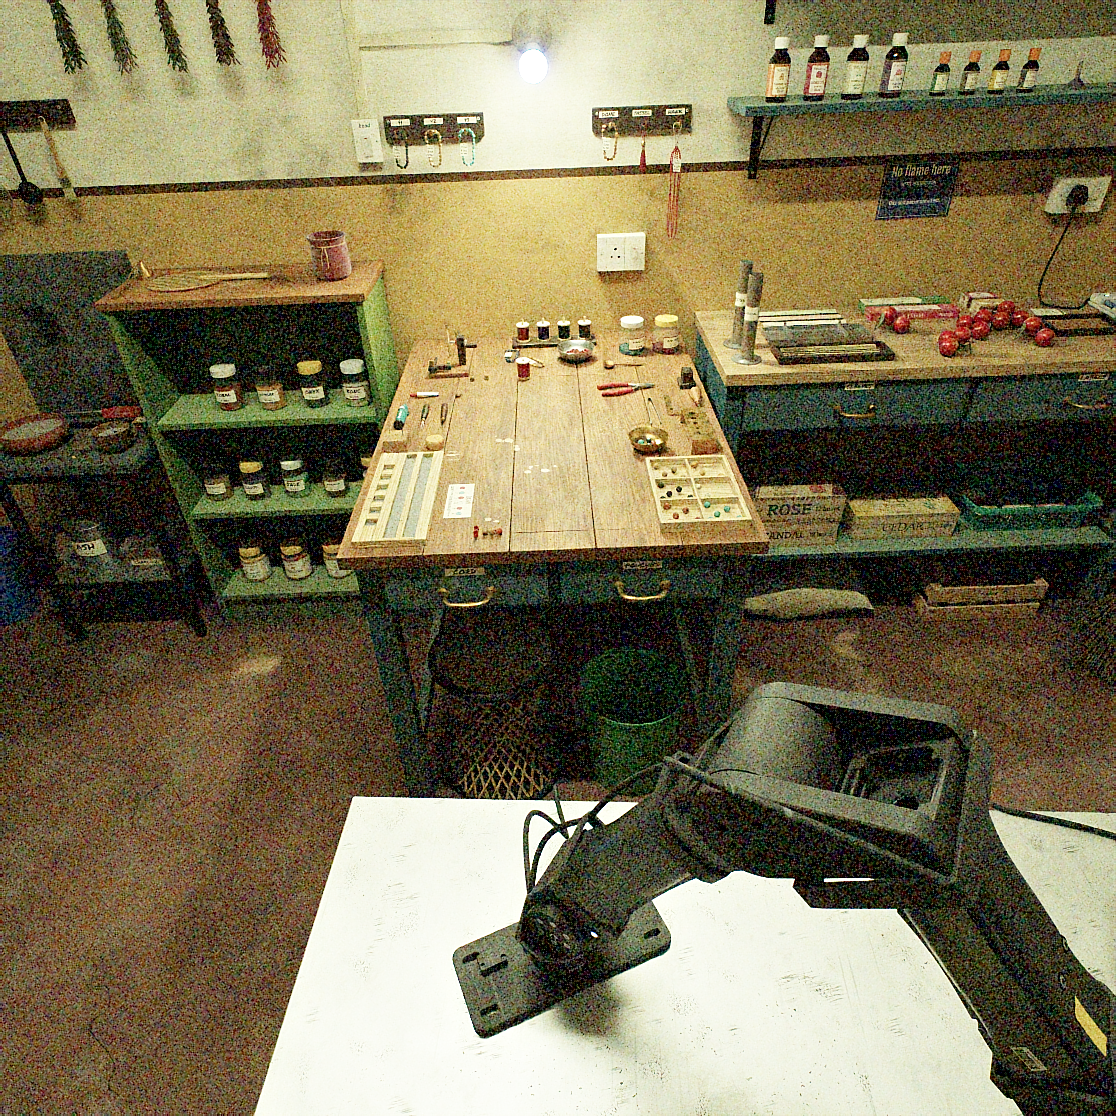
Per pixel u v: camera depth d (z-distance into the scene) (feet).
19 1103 4.444
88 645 7.680
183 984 4.960
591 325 6.982
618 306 6.882
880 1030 2.035
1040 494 7.558
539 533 4.393
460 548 4.297
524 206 6.363
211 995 4.899
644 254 6.503
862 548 6.933
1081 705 6.624
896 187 6.327
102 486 7.889
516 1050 2.025
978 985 1.231
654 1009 2.096
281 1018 4.773
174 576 7.261
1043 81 5.904
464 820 2.601
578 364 6.415
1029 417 6.047
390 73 5.781
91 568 7.468
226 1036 4.699
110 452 6.667
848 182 6.306
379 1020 2.096
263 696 7.028
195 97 5.847
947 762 1.181
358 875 2.448
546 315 6.917
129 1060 4.609
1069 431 7.536
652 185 6.287
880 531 6.976
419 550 4.294
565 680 7.069
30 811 6.086
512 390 6.028
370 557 4.266
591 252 6.596
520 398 5.901
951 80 5.887
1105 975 2.129
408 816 2.621
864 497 7.111
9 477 6.542
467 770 6.274
